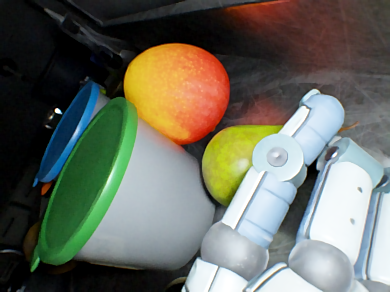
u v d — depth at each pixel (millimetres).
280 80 294
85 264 451
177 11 363
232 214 105
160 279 302
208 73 296
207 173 225
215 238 102
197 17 324
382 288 87
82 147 313
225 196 217
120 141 226
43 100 2392
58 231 252
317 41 223
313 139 106
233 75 364
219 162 215
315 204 100
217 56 418
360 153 110
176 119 299
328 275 82
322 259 84
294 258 90
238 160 209
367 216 110
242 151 211
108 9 735
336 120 106
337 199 97
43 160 455
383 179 118
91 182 242
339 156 109
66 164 329
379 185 117
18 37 2614
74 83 2312
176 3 383
